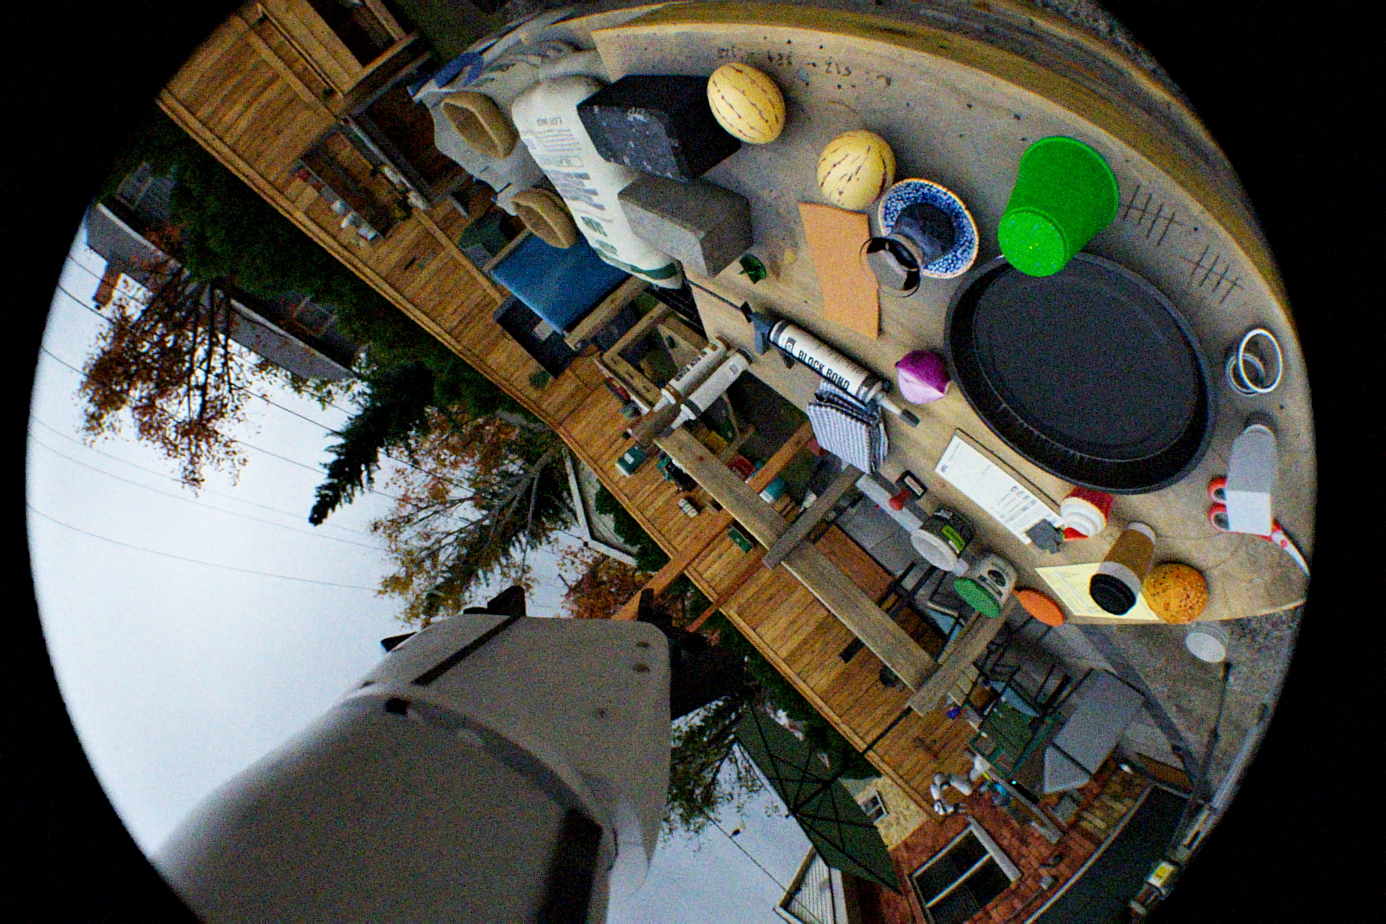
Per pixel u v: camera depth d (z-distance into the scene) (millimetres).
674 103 325
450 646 114
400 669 95
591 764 69
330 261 3400
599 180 715
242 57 901
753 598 5329
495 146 889
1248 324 88
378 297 4091
